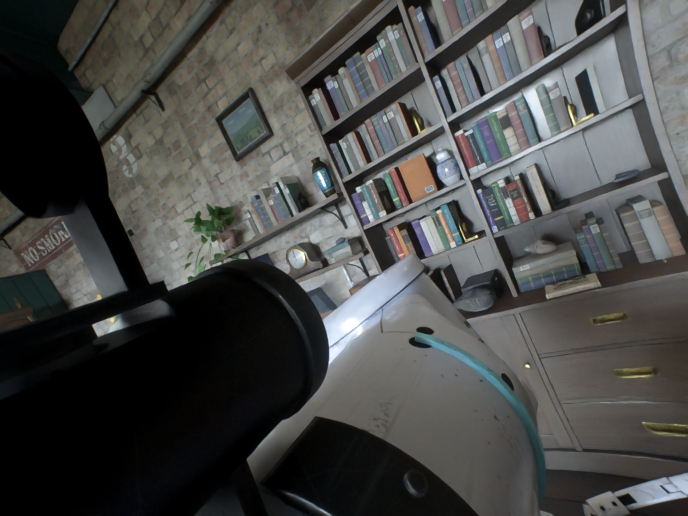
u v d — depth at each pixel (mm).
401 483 94
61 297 4336
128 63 2816
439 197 2042
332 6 2032
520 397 160
